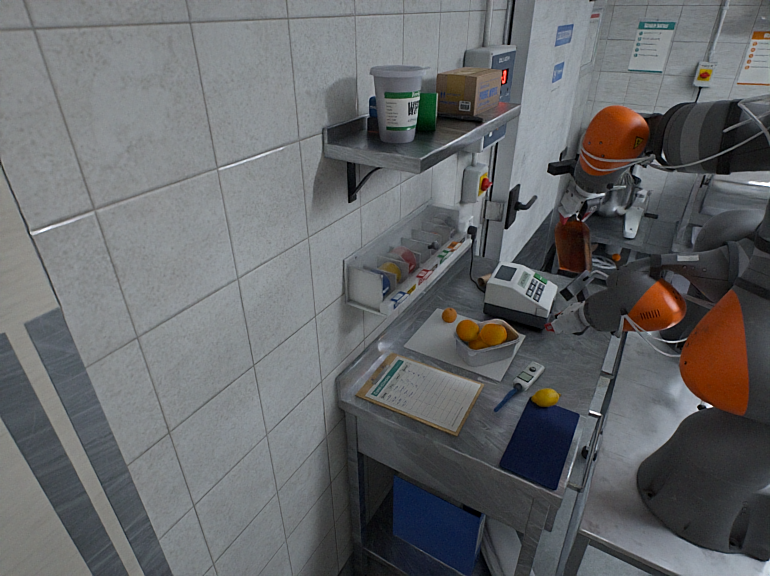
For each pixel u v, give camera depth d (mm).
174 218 696
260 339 941
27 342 565
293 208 923
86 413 654
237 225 808
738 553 932
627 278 1066
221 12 674
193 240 736
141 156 627
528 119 1884
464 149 1546
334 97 943
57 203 553
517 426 1189
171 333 746
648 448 1152
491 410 1241
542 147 2223
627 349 1481
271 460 1090
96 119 566
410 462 1257
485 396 1285
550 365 1394
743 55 2913
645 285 1050
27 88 499
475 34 1452
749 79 2944
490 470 1098
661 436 1184
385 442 1275
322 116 926
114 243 626
